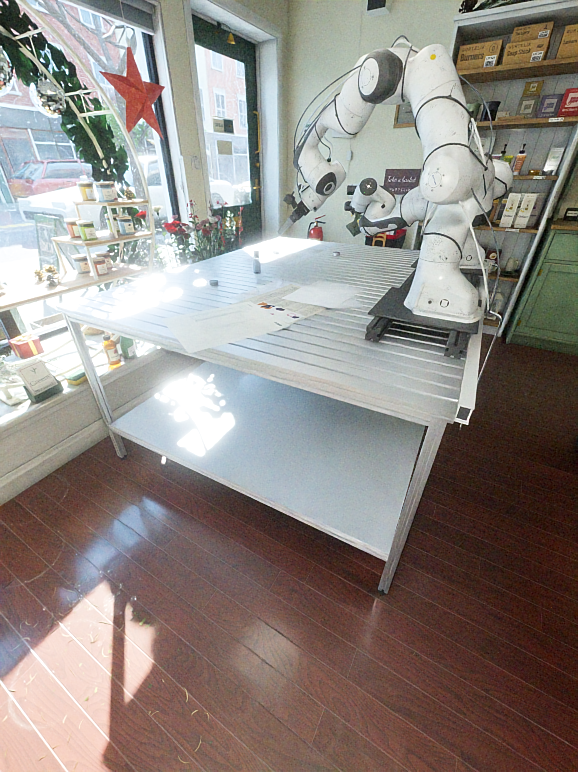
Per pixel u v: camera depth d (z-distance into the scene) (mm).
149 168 6762
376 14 2423
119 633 980
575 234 2123
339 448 1313
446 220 870
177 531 1257
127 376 1725
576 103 1986
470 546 1208
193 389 1665
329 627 993
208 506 1351
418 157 2725
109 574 1123
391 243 2734
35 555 1178
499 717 830
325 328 988
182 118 2167
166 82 2057
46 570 1134
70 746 788
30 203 6143
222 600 1056
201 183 2446
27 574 1123
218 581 1104
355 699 858
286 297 1220
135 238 1680
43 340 1907
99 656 934
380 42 2511
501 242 2691
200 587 1088
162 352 1870
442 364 813
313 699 858
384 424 1437
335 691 871
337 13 2557
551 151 2257
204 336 936
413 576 1119
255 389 1666
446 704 850
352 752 780
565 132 2234
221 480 1215
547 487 1433
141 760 769
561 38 2010
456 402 680
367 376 757
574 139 2012
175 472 1503
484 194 847
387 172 2848
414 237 2704
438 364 805
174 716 831
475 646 954
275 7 2584
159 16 1877
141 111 1836
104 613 1024
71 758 772
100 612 1027
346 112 973
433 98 762
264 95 2928
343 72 2711
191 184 2372
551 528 1269
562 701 855
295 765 763
